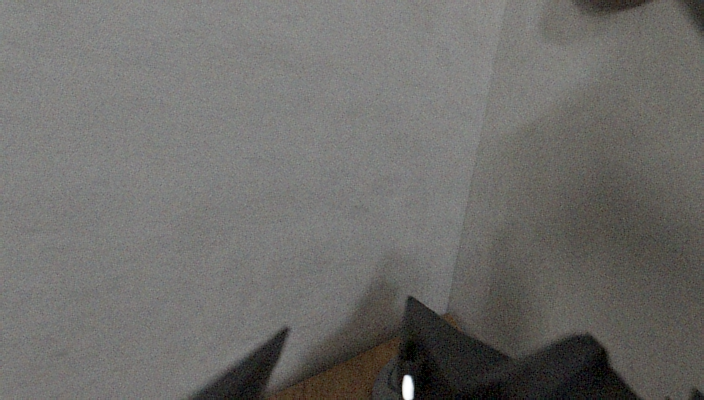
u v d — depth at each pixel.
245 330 0.251
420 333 0.061
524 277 0.323
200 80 0.235
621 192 0.254
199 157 0.233
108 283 0.194
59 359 0.179
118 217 0.199
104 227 0.194
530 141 0.392
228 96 0.249
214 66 0.242
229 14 0.252
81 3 0.191
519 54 0.499
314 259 0.297
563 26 0.410
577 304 0.256
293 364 0.278
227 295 0.242
